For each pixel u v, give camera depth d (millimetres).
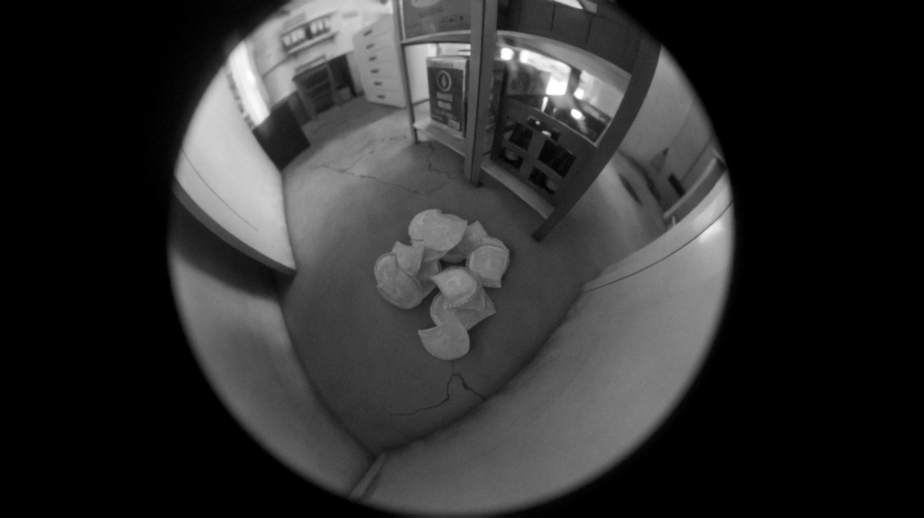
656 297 120
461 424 245
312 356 345
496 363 371
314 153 901
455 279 428
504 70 456
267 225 412
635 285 200
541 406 167
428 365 373
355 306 447
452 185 665
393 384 338
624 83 108
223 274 168
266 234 382
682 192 424
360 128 996
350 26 730
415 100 1099
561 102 442
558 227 570
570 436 61
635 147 800
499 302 456
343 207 630
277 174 725
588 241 539
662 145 484
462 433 204
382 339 404
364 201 639
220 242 186
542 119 308
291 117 677
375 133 924
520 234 558
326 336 390
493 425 189
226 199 176
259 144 512
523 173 481
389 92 1043
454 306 381
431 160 746
